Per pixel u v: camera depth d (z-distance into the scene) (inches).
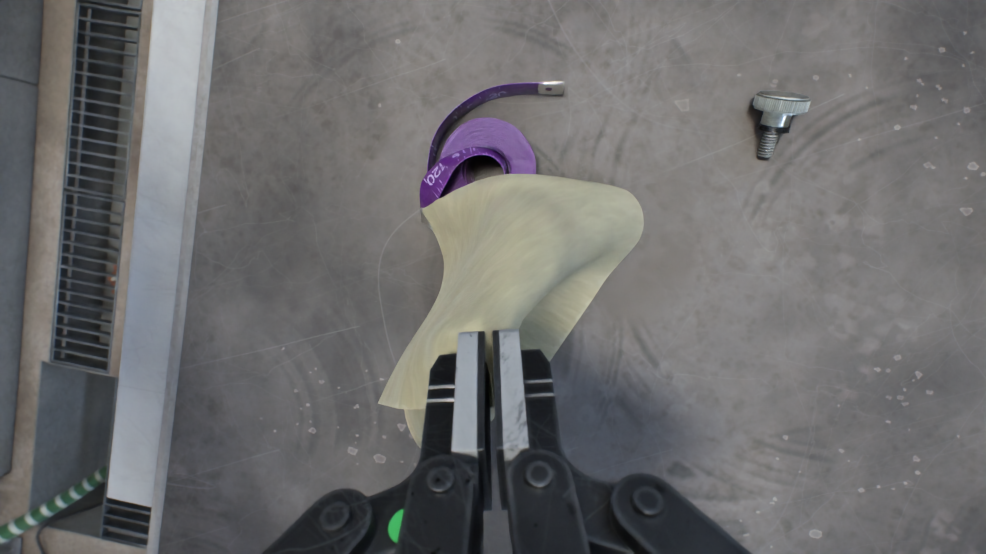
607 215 8.04
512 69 9.47
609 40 9.26
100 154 47.18
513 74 9.48
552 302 9.64
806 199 9.24
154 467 12.34
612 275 9.70
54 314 49.42
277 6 9.75
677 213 9.47
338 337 10.34
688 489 10.00
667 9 9.12
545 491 3.62
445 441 4.25
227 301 10.48
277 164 10.08
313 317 10.35
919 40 8.80
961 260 9.11
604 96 9.37
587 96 9.40
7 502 51.95
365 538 3.50
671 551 3.24
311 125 9.93
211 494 10.98
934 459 9.51
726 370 9.69
